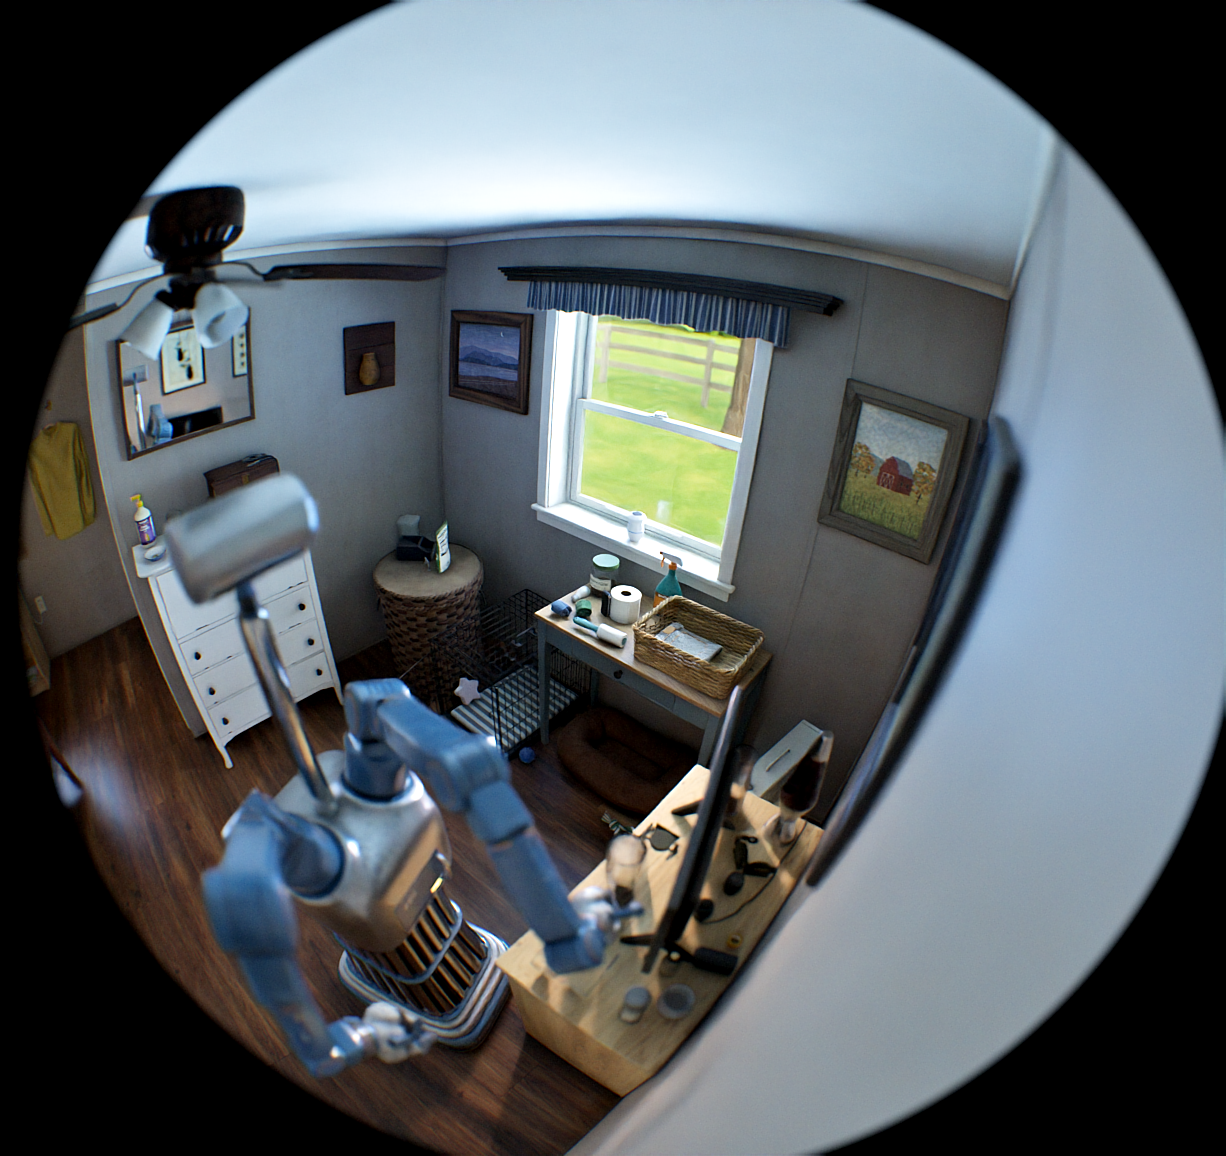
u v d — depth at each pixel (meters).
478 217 1.584
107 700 2.001
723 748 0.991
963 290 1.180
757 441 1.765
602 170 0.872
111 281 1.055
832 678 1.903
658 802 2.087
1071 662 0.107
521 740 2.442
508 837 0.647
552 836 2.021
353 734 0.897
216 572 0.505
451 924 1.166
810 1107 0.083
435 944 1.068
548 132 0.618
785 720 2.097
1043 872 0.067
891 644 1.714
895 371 1.409
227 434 1.812
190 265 0.610
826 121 0.435
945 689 0.361
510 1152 0.838
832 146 0.519
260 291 1.665
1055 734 0.098
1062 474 0.181
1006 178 0.398
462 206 1.321
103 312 0.527
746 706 2.122
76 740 1.672
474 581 2.450
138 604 1.636
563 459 2.456
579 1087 1.096
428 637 2.416
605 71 0.384
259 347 1.781
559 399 2.282
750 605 2.021
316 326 1.970
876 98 0.332
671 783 2.143
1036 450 0.273
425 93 0.414
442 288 2.421
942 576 0.979
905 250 1.132
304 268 0.840
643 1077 0.776
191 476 1.725
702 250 1.621
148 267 1.170
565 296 1.953
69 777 1.464
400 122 0.505
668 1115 0.249
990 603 0.298
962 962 0.077
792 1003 0.216
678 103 0.467
